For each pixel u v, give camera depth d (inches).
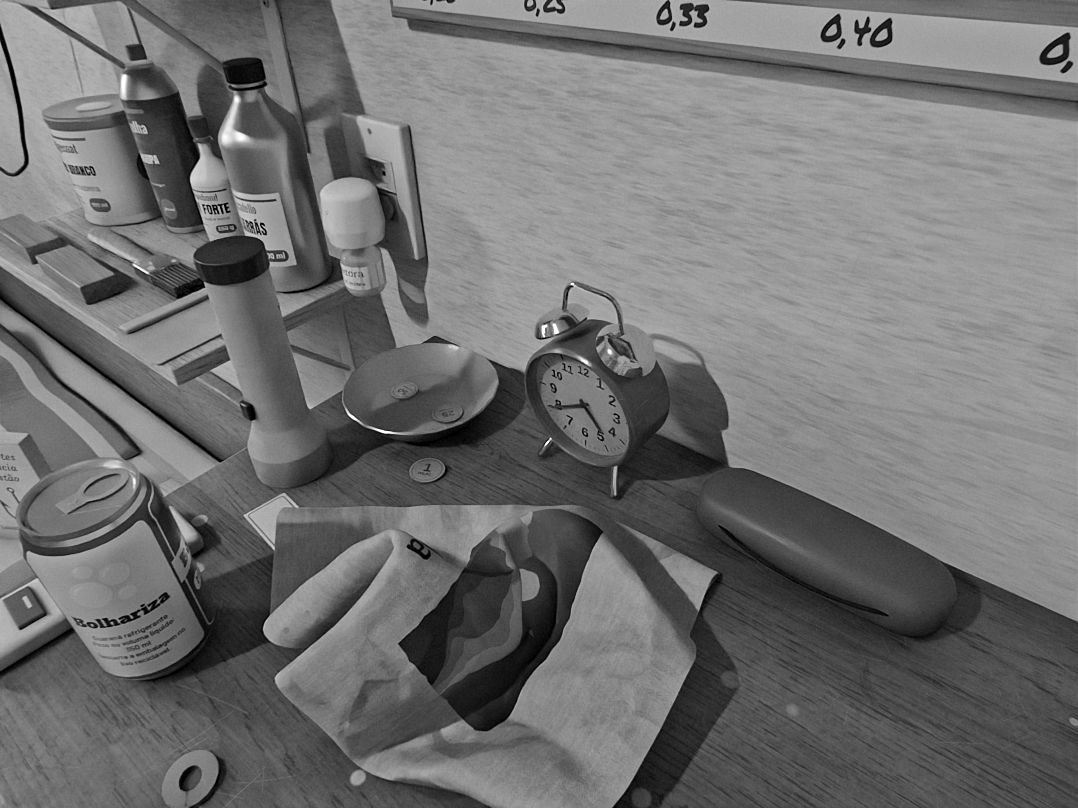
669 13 15.22
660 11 15.32
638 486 20.39
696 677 15.56
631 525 19.20
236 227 30.20
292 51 24.78
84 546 13.14
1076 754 14.03
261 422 19.67
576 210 20.20
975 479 16.57
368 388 23.86
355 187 23.29
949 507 17.34
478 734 14.28
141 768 14.27
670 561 17.99
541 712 14.42
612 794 12.68
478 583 14.61
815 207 15.84
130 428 51.67
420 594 13.66
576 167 19.47
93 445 49.27
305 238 26.08
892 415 17.11
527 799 12.61
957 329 15.18
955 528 17.52
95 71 35.28
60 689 15.71
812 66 13.96
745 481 18.30
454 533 19.01
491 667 15.29
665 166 17.72
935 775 13.78
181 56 29.53
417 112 22.34
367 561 14.54
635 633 14.83
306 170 25.31
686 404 21.15
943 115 13.44
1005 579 17.33
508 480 20.73
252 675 15.87
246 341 18.03
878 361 16.67
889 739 14.36
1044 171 12.88
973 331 15.00
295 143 24.45
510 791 12.75
